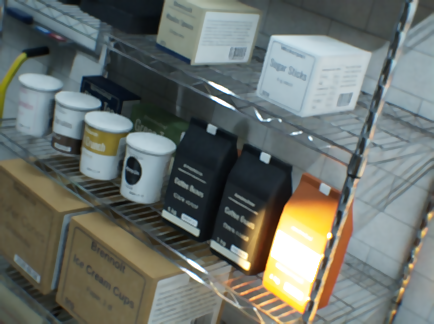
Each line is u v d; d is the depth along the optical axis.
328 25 1.959
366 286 1.981
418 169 1.844
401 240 1.898
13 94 2.900
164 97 2.376
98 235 2.035
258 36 2.109
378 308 1.966
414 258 1.838
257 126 2.151
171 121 2.168
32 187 2.206
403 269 1.861
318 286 1.516
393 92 1.862
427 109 1.810
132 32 1.873
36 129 2.201
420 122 1.826
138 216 2.193
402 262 1.904
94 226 2.076
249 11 1.791
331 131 1.993
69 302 2.148
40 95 2.158
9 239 2.306
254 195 1.692
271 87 1.591
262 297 2.217
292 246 1.640
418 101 1.823
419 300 1.886
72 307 2.141
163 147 1.943
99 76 2.405
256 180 1.696
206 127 1.803
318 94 1.563
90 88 2.350
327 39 1.685
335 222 1.468
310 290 1.529
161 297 1.956
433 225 1.837
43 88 2.147
